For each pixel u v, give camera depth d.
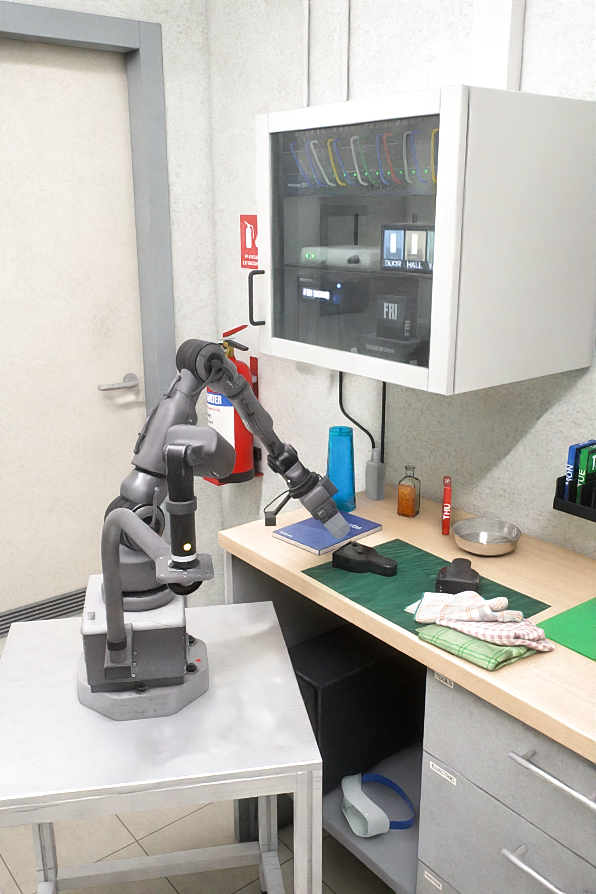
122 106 2.496
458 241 1.348
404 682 1.963
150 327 2.644
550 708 1.230
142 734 1.344
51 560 2.686
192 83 2.527
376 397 2.207
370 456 2.269
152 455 1.371
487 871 1.411
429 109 1.333
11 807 1.208
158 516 1.385
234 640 1.633
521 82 1.688
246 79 2.408
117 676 1.225
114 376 2.680
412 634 1.443
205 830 2.190
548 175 1.453
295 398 2.495
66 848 2.130
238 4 2.375
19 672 1.523
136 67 2.425
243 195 2.521
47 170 2.400
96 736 1.339
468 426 1.967
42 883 1.845
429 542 1.837
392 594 1.590
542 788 1.278
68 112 2.400
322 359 1.664
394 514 2.004
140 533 1.022
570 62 1.595
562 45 1.602
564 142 1.460
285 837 2.165
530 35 1.653
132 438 2.772
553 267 1.522
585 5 1.551
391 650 1.927
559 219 1.501
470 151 1.318
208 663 1.552
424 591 1.602
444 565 1.717
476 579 1.579
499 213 1.395
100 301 2.592
